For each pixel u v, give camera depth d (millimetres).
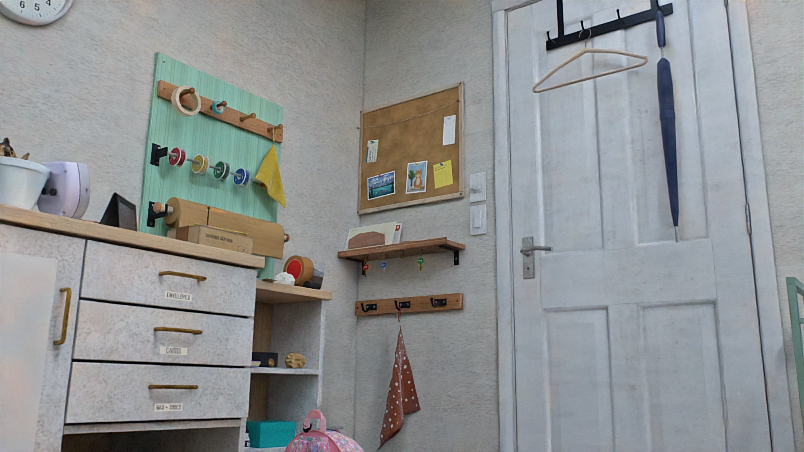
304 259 2385
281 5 2779
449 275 2667
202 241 1629
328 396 2712
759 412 1950
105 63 2120
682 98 2257
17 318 1257
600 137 2400
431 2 2992
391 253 2746
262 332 2445
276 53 2722
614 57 2426
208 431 1714
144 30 2247
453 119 2782
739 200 2088
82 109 2041
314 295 2292
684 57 2283
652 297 2189
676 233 2138
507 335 2455
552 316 2392
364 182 3011
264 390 2419
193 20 2413
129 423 1425
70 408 1315
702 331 2085
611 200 2333
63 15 2031
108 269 1412
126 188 2124
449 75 2855
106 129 2095
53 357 1301
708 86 2209
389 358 2765
